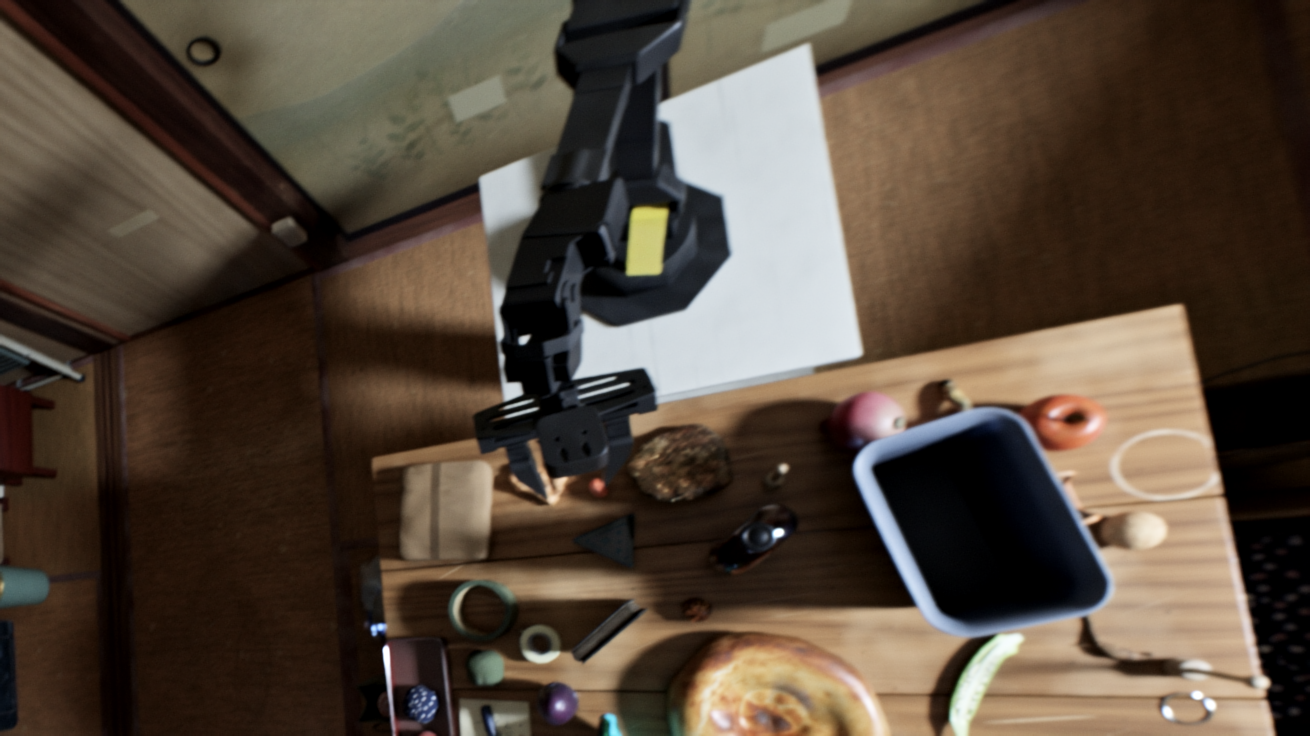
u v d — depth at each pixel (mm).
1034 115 1225
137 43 1231
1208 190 1110
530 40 1307
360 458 1935
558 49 607
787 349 867
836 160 1378
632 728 920
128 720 2379
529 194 1056
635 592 927
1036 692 716
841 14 1250
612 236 521
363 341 1950
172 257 1940
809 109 868
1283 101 1073
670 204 826
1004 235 1239
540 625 976
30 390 2780
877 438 751
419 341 1856
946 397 757
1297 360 1053
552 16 1255
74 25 1146
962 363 761
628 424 584
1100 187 1176
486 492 1013
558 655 977
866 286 1342
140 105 1335
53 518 2659
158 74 1277
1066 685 705
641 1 579
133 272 2011
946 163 1287
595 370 990
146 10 1189
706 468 846
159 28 1228
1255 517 928
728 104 917
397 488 1127
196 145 1459
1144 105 1153
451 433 1792
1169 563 672
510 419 612
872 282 1337
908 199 1314
